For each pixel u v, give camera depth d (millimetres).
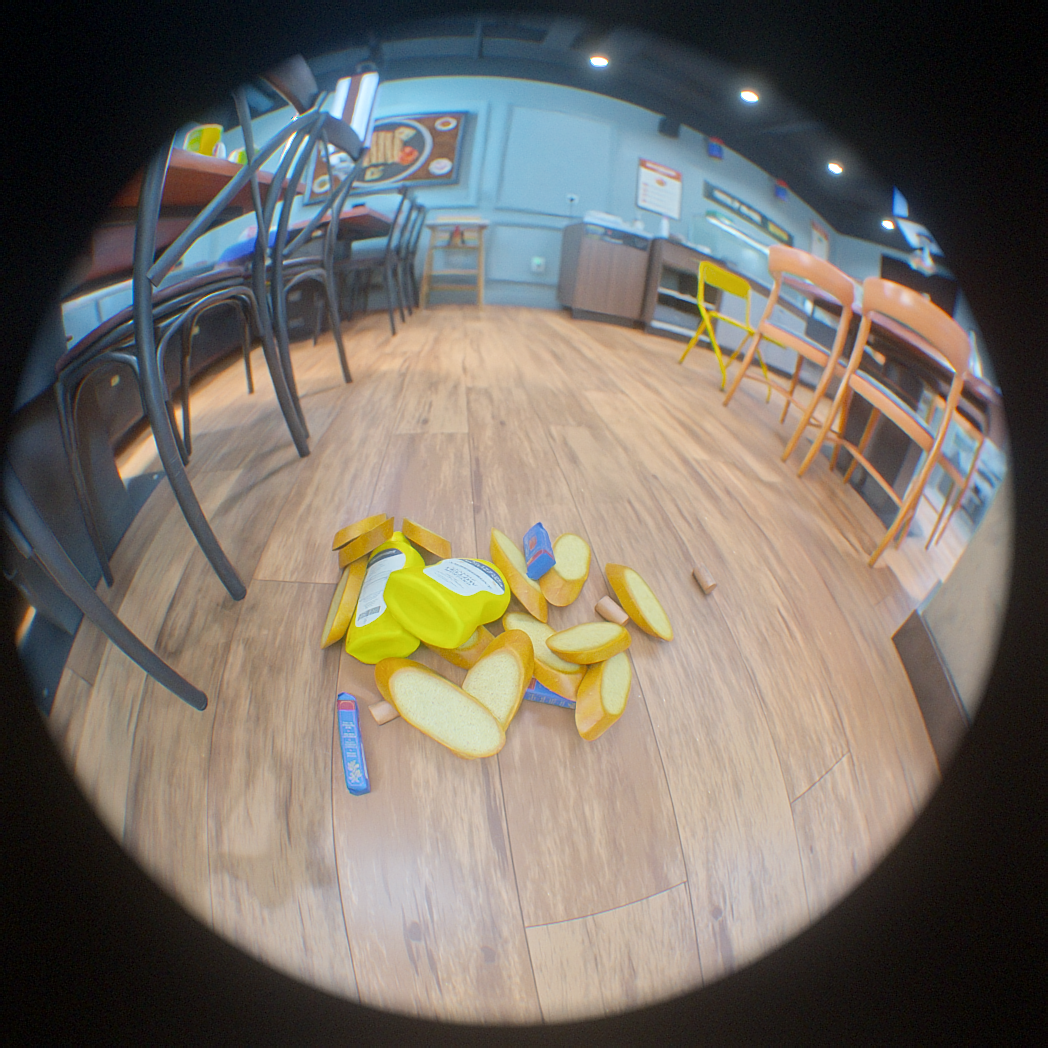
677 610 487
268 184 343
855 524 732
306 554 511
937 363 296
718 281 1389
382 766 294
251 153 149
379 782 279
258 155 165
